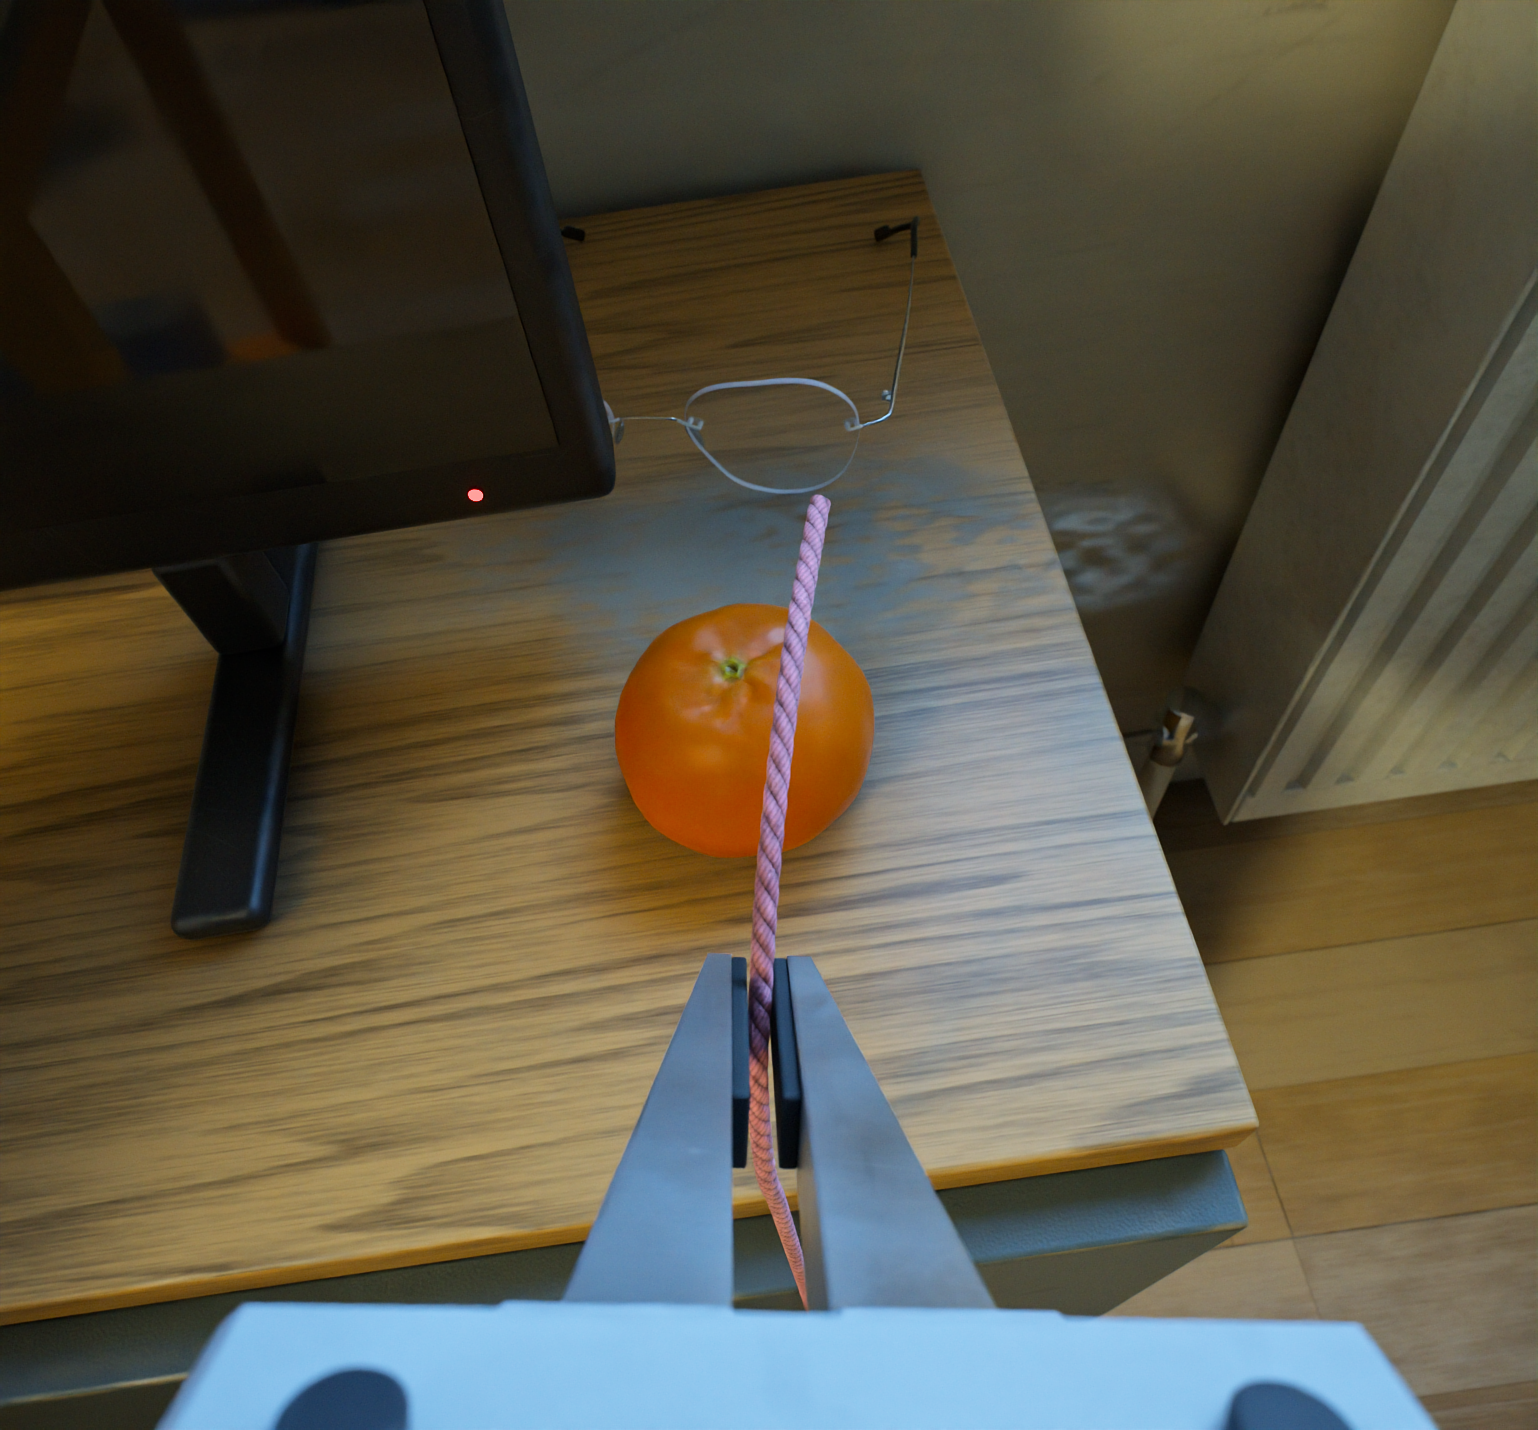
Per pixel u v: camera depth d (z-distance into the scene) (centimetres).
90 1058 26.6
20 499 25.7
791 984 13.5
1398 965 81.9
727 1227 9.0
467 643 32.8
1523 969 81.0
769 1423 5.2
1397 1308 69.9
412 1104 25.4
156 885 29.1
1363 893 85.1
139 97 19.0
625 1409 5.3
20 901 29.1
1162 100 45.1
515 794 29.8
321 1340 5.6
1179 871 87.3
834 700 25.0
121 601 34.9
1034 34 42.4
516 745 30.6
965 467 35.2
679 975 26.6
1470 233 41.3
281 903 28.5
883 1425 5.2
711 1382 5.4
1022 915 26.7
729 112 43.5
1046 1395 5.5
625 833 28.8
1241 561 64.2
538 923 27.6
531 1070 25.6
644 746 25.2
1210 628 69.8
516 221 21.9
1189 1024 25.0
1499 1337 68.7
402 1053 26.1
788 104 43.5
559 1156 24.5
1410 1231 72.2
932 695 30.5
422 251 22.0
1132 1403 5.4
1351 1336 5.9
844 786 25.6
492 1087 25.4
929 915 26.9
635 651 32.1
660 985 26.5
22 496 25.6
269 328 23.0
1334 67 44.9
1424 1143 75.1
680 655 25.5
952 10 41.3
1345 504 52.4
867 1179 9.8
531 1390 5.3
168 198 20.5
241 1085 25.9
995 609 32.0
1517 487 48.0
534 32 40.3
